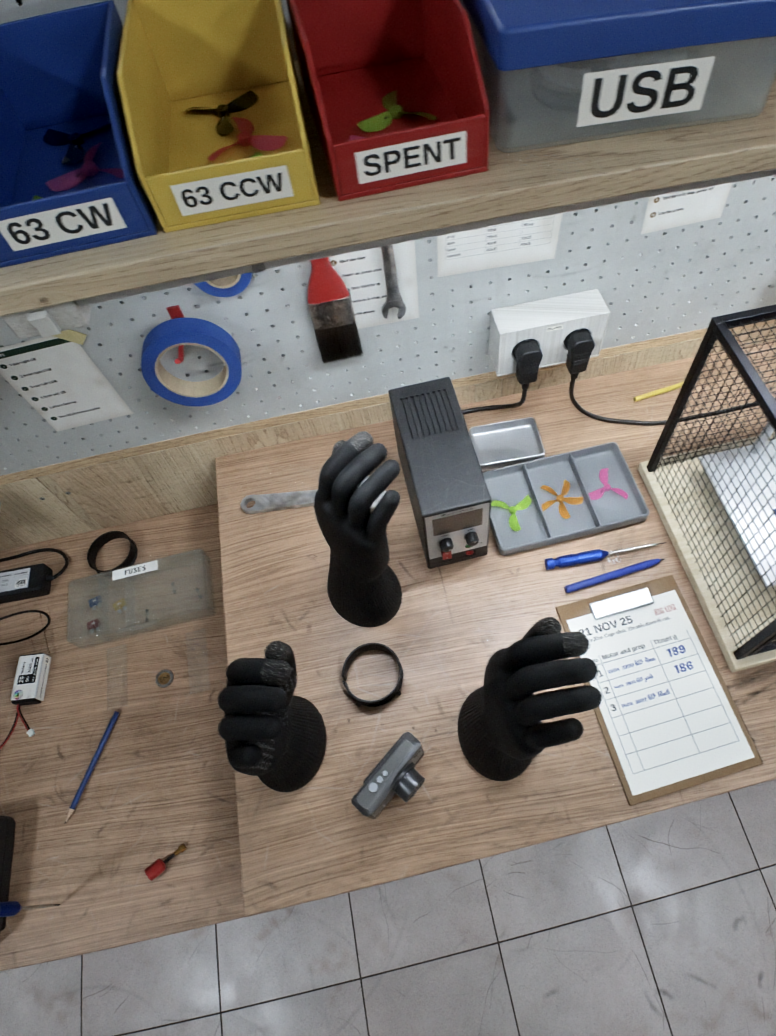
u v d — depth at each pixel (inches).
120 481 36.63
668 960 50.48
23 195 16.90
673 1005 48.93
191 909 29.30
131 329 27.84
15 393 29.39
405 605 31.46
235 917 29.06
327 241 16.15
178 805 31.66
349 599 29.49
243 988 51.08
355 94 18.53
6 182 16.68
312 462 36.10
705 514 32.11
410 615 31.18
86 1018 50.40
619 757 27.21
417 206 15.91
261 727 18.46
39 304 15.79
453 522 28.27
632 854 54.53
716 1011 48.54
